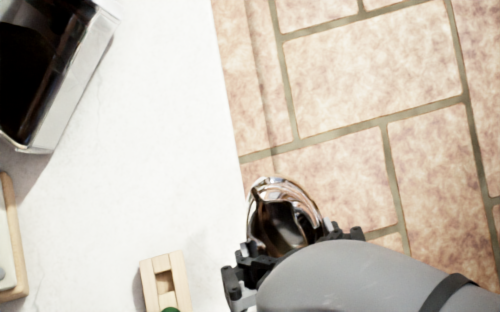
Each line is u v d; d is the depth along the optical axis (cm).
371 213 258.1
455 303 108.4
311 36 262.0
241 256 144.8
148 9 170.9
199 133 169.1
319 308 112.2
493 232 257.5
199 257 167.4
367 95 260.5
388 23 262.0
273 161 259.5
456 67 260.8
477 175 258.6
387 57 261.3
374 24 262.0
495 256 257.0
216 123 169.2
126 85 169.9
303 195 146.9
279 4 262.8
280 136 260.0
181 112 169.4
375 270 112.0
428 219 257.8
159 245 167.6
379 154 259.3
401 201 258.2
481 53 261.0
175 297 164.0
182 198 168.2
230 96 261.0
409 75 260.8
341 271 113.1
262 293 117.2
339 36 261.9
